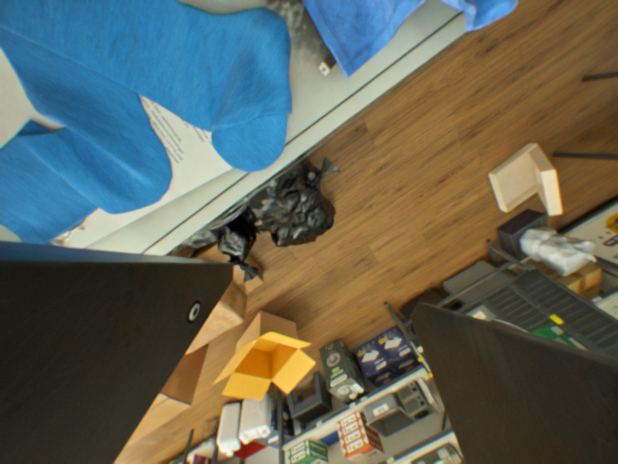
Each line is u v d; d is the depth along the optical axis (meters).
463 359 0.071
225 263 0.095
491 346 0.062
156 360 0.060
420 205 1.466
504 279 1.593
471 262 1.802
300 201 0.967
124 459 2.166
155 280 0.053
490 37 1.098
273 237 1.167
